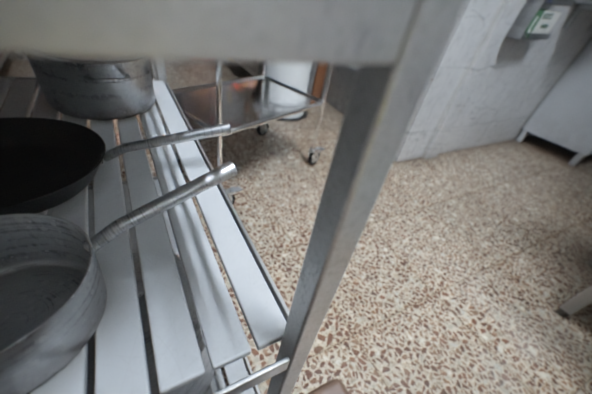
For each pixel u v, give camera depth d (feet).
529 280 3.984
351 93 0.512
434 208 4.989
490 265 4.098
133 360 1.003
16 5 0.218
